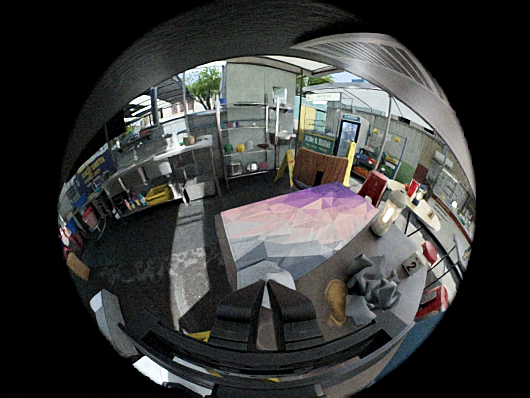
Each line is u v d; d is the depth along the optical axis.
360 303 0.136
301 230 0.381
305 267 0.279
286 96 1.760
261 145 2.031
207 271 0.890
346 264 0.273
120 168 1.034
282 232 0.375
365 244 0.318
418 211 0.443
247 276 0.256
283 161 1.938
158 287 0.648
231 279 0.252
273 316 0.069
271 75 1.391
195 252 1.027
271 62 1.166
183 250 1.021
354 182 2.388
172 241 1.086
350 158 1.891
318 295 0.217
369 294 0.152
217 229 0.378
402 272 0.194
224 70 1.216
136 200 1.187
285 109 1.901
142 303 0.452
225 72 1.171
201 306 0.634
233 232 0.370
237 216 0.429
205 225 1.321
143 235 1.067
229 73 1.155
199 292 0.725
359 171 2.502
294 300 0.056
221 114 1.595
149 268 0.763
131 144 1.044
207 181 1.633
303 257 0.303
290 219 0.421
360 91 1.611
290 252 0.317
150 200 1.380
